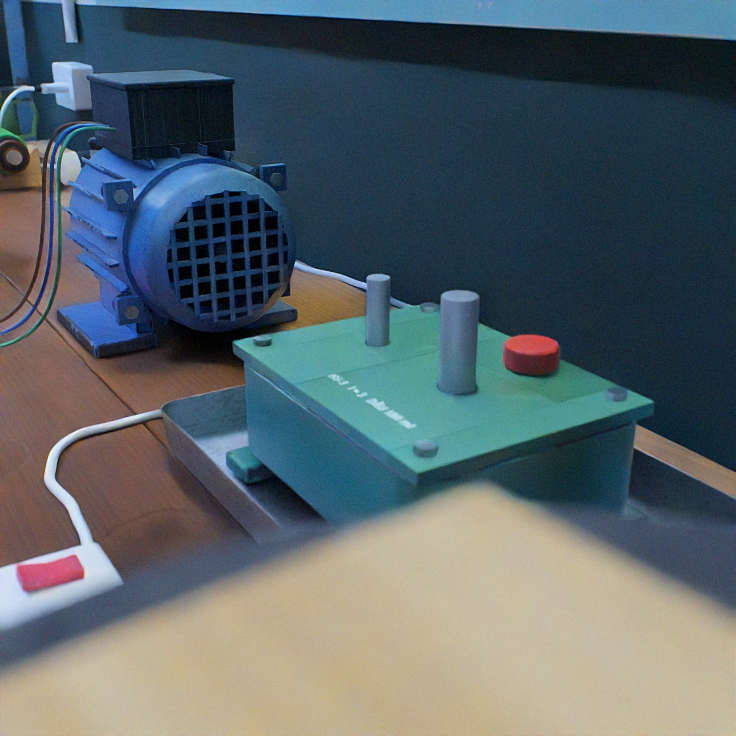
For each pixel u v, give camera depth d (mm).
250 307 782
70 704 77
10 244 1154
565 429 472
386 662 81
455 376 510
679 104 629
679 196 644
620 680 79
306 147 1075
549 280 772
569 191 732
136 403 716
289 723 75
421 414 487
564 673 80
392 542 99
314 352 569
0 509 571
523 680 79
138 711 76
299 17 1031
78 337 836
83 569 447
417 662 81
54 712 76
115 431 671
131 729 74
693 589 122
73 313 874
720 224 620
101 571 455
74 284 1000
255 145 1186
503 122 782
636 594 90
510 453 457
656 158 654
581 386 521
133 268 762
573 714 76
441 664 81
